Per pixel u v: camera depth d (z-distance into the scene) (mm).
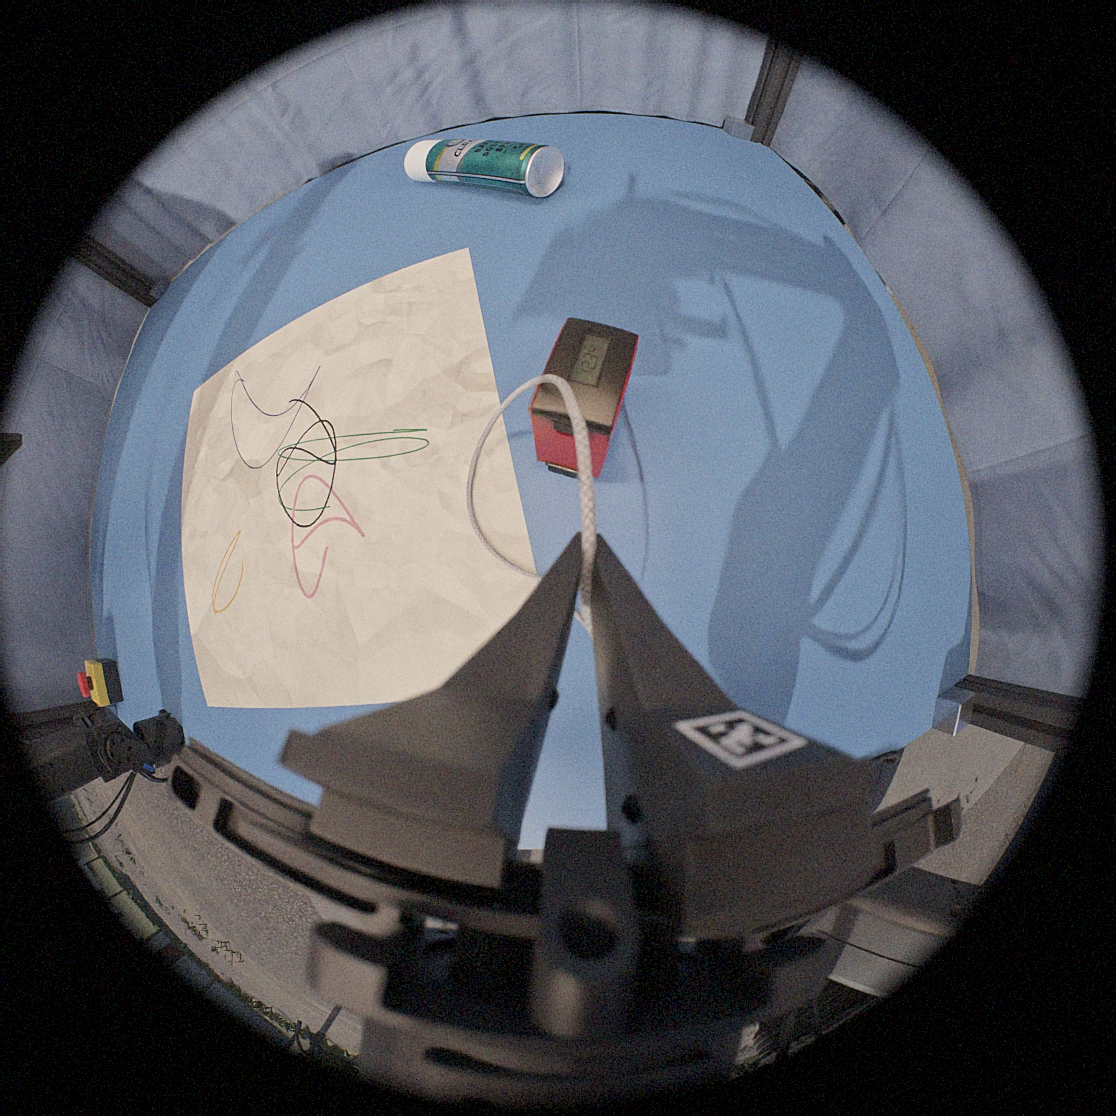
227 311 274
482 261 245
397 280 249
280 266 271
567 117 266
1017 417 101
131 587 260
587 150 254
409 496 233
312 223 275
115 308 223
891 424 210
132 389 294
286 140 186
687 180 241
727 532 217
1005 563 144
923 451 206
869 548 207
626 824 54
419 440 235
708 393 224
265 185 262
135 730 184
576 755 214
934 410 206
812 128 140
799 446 217
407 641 227
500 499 228
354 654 229
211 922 1068
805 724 203
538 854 1001
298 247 271
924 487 204
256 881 1072
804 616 209
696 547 218
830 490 213
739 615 213
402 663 226
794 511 214
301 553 237
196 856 1115
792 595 211
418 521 231
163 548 255
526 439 230
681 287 231
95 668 212
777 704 206
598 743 214
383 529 233
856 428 213
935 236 100
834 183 196
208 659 240
